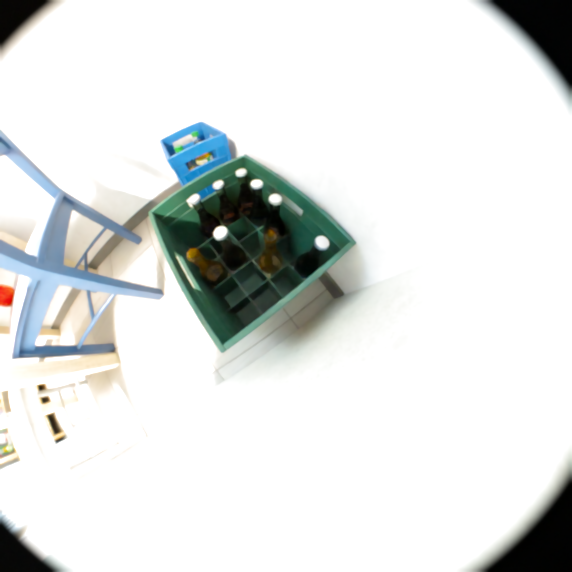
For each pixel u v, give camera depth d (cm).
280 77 10.7
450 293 7.5
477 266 5.6
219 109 27.2
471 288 5.4
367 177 16.5
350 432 5.6
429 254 14.4
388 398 5.9
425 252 14.9
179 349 46.8
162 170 48.8
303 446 6.5
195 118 36.3
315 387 13.0
